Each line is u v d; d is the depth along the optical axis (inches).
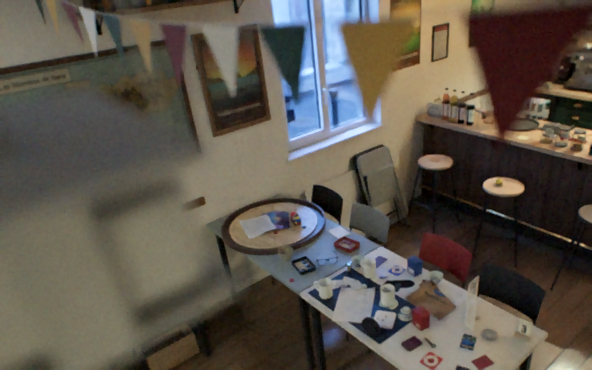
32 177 13.72
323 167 165.30
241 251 126.05
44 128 17.89
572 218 158.84
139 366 133.41
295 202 148.54
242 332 142.47
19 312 13.34
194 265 16.72
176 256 16.04
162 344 140.11
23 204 12.17
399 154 190.41
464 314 99.56
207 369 130.63
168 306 16.70
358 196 176.68
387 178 178.82
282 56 37.45
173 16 114.43
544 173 160.14
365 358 129.97
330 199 150.93
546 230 163.81
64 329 13.54
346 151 169.92
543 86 21.66
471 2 185.69
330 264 118.80
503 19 22.29
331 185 167.77
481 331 94.92
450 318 98.81
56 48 101.18
